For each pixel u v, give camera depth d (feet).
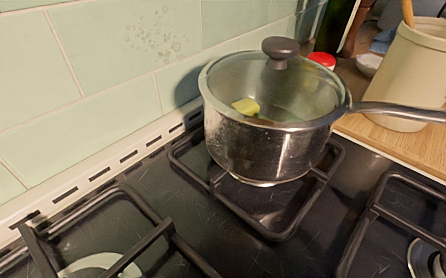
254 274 0.815
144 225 0.927
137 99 1.106
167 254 0.851
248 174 0.907
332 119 0.742
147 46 1.011
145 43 0.996
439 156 1.239
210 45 1.309
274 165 0.846
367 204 0.997
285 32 1.908
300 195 1.060
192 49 1.219
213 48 1.342
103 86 0.947
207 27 1.225
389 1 2.543
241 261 0.845
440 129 1.408
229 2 1.259
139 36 0.960
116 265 0.697
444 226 0.978
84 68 0.858
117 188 0.991
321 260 0.859
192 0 1.072
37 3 0.673
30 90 0.762
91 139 1.022
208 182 1.090
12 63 0.695
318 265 0.846
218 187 0.976
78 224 0.919
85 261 0.817
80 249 0.852
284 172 0.881
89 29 0.808
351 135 1.386
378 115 1.385
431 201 1.065
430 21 1.284
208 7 1.164
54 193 0.916
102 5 0.803
